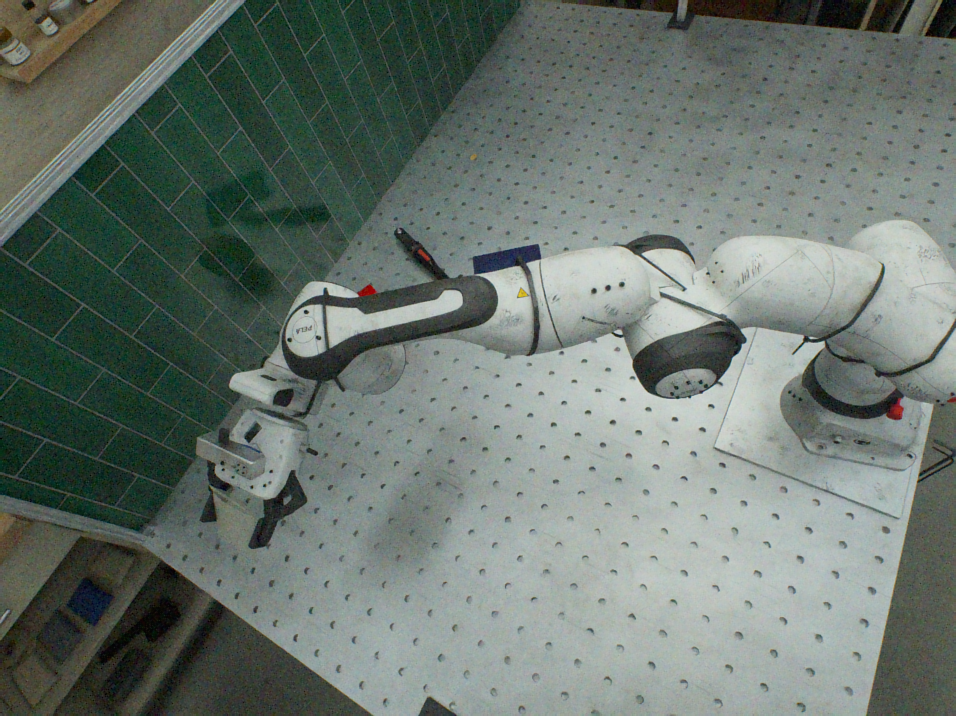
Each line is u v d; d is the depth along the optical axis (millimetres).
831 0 2218
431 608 985
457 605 979
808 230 1187
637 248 681
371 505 1099
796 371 1041
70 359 923
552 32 1693
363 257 1417
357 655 974
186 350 1117
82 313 915
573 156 1431
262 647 1743
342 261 1425
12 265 805
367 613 1005
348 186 1370
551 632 928
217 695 1704
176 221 1005
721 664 859
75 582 1515
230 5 942
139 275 978
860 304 622
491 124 1554
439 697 917
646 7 2420
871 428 888
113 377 1000
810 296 605
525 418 1118
